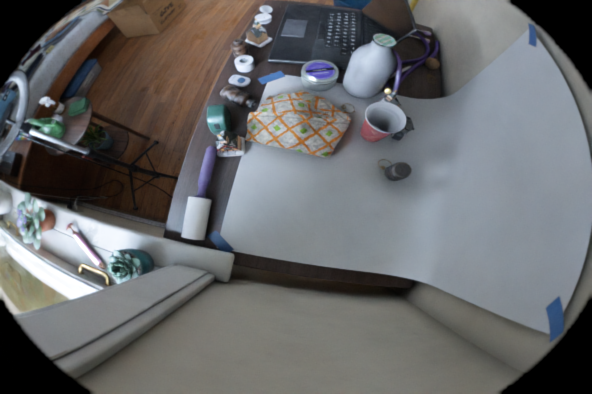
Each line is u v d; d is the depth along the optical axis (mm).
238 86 608
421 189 557
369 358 251
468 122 456
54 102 687
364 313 442
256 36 577
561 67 157
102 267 492
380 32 516
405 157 585
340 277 555
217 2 1507
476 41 411
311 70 557
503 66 312
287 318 373
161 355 185
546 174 233
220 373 180
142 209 1305
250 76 612
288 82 609
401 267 538
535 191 253
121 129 1150
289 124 530
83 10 877
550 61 170
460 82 522
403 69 610
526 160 278
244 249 560
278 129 541
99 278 494
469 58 463
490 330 256
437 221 508
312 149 549
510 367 149
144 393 106
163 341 216
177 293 343
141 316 232
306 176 580
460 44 496
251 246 561
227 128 561
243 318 343
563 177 198
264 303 431
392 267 547
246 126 595
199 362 193
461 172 466
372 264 558
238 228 566
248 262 558
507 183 319
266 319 355
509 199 308
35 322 101
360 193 577
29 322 91
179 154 1342
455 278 390
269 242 563
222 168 582
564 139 193
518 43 237
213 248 561
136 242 515
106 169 1331
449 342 293
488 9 290
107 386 88
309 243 563
